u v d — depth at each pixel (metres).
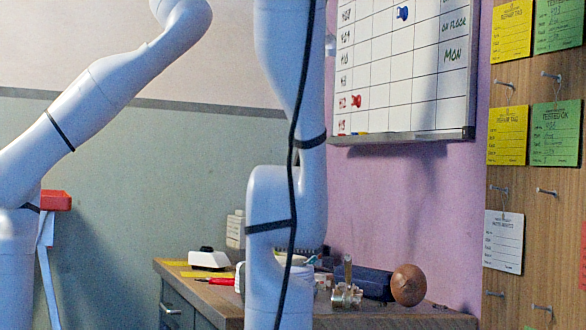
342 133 2.251
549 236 1.391
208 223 2.439
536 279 1.421
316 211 1.042
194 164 2.425
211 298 1.654
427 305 1.732
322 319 1.516
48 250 2.304
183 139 2.415
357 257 2.243
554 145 1.377
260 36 1.006
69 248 2.321
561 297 1.353
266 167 1.079
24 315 1.516
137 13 2.371
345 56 2.351
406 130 1.949
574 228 1.328
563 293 1.349
